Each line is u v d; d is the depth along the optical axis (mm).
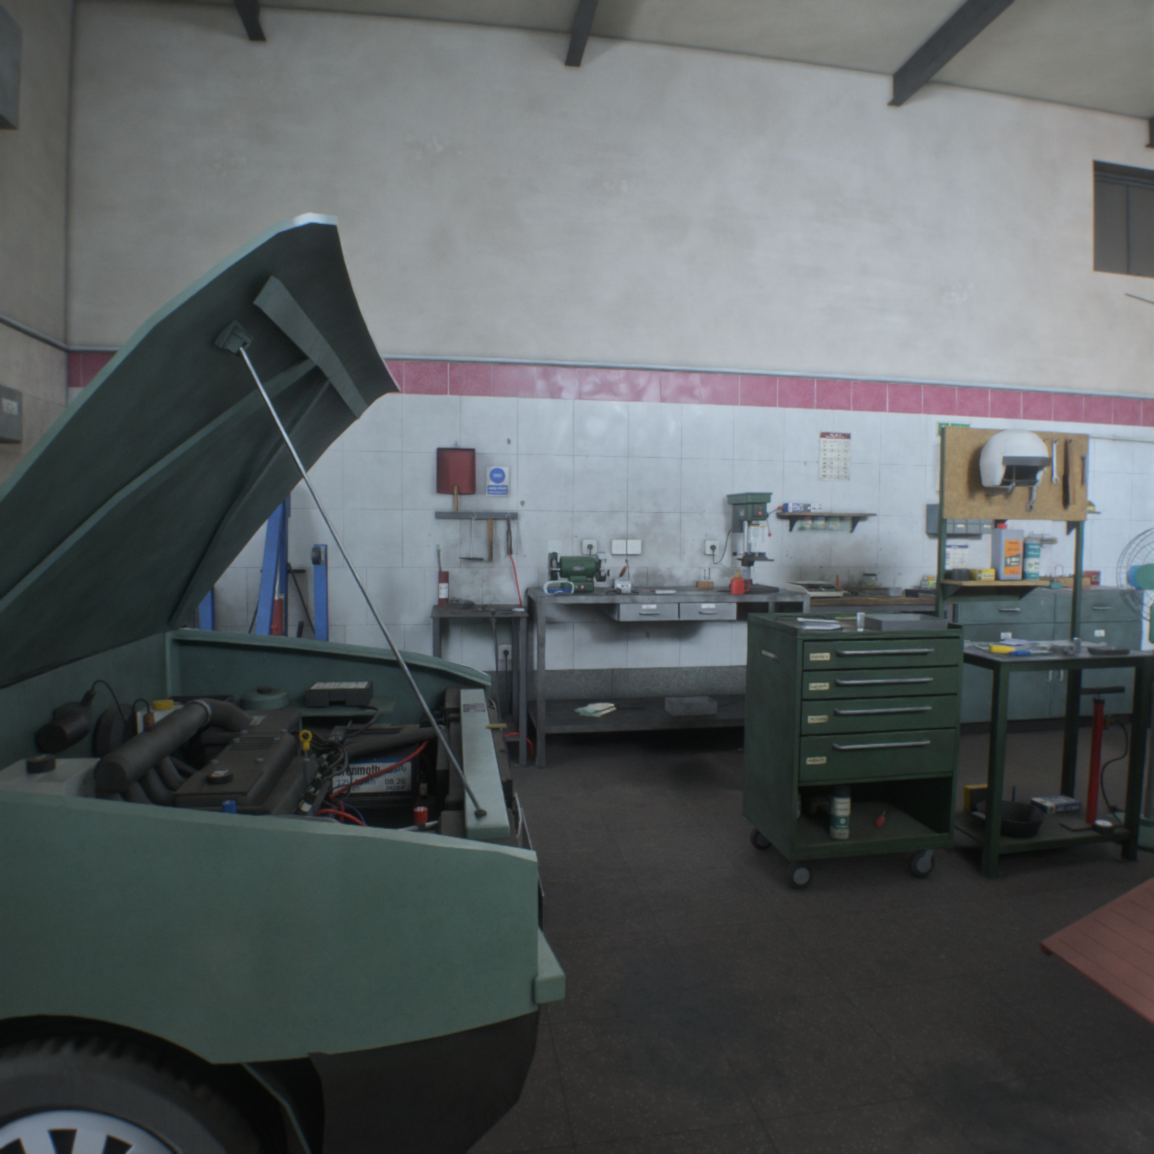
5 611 1163
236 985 974
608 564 4588
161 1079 982
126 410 1091
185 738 1611
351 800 2017
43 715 1584
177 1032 958
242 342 1188
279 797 1513
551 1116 1560
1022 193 4913
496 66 4322
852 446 4799
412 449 4364
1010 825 2719
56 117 3826
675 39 4418
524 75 4351
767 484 4721
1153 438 5173
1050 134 4926
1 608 1153
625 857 2872
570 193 4435
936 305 4854
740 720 4133
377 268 4285
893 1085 1641
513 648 4451
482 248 4372
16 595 1169
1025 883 2618
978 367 4927
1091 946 1592
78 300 4035
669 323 4575
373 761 2039
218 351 1232
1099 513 4925
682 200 4545
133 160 4036
